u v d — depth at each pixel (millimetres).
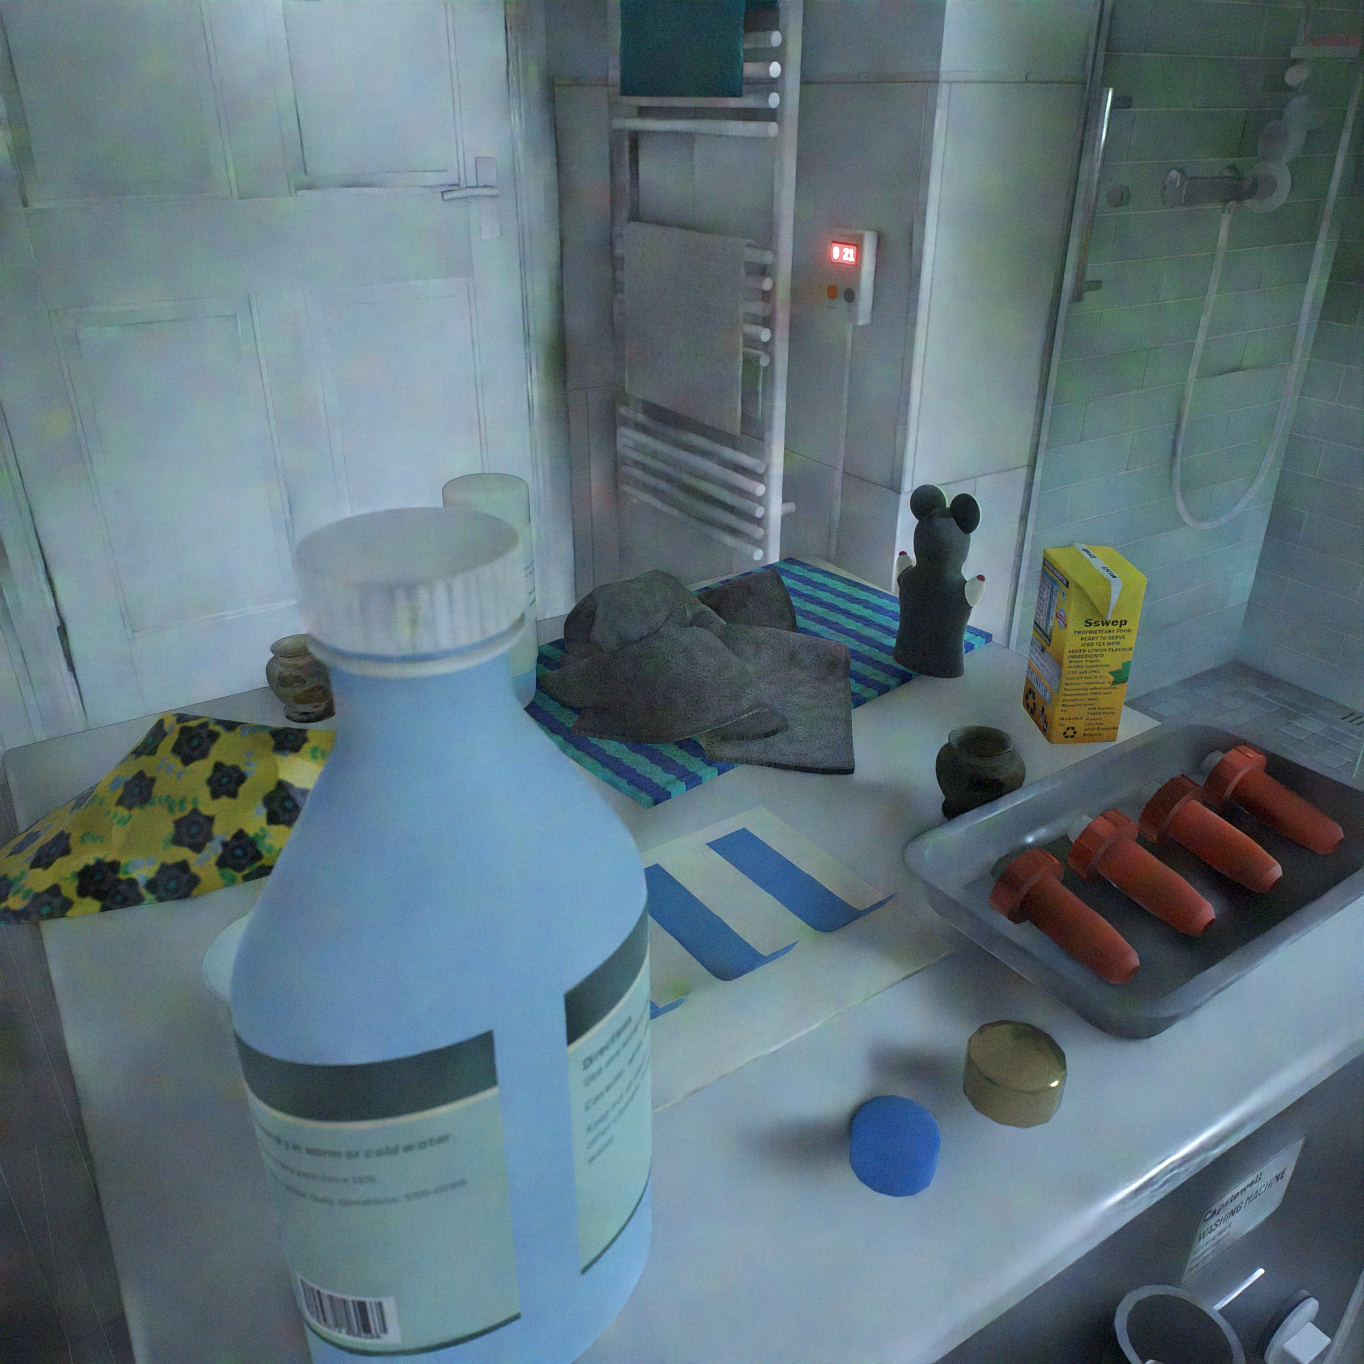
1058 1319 414
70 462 2058
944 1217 385
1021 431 1989
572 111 2299
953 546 697
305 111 2047
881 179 1748
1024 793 569
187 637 2296
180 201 1995
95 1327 753
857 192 1798
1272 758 607
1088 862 527
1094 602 623
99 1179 400
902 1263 370
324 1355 310
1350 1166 549
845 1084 437
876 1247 375
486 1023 262
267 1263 369
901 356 1806
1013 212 1781
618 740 660
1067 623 633
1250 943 468
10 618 2104
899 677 735
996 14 1625
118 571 2182
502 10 2158
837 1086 436
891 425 1865
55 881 518
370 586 224
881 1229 381
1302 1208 532
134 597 2217
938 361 1817
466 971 257
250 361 2164
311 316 2187
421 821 252
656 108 2196
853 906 528
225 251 2062
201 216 2019
